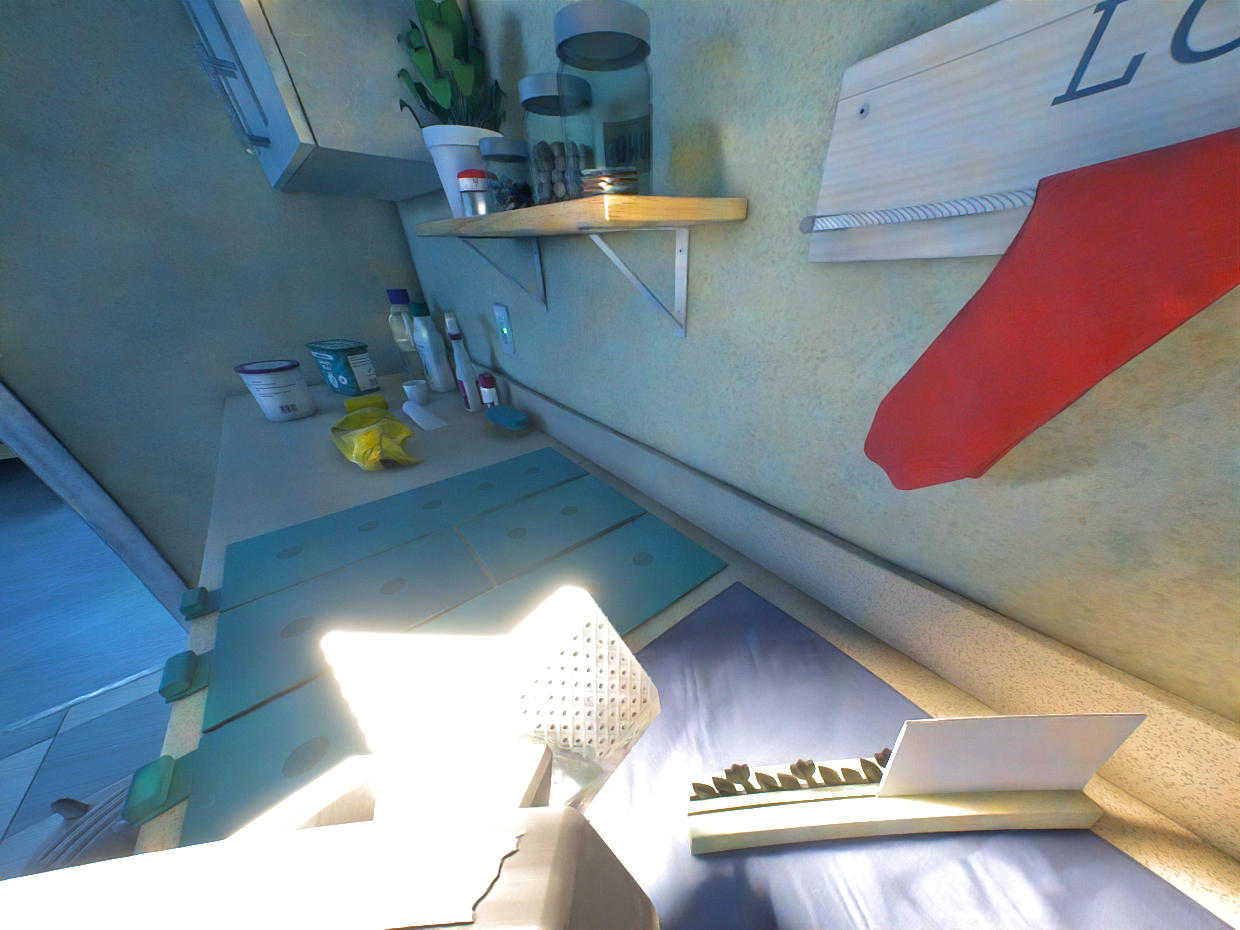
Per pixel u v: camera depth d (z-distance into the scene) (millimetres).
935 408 311
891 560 465
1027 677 389
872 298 396
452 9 634
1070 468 336
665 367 649
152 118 1156
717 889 313
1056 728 306
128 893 68
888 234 359
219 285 1295
